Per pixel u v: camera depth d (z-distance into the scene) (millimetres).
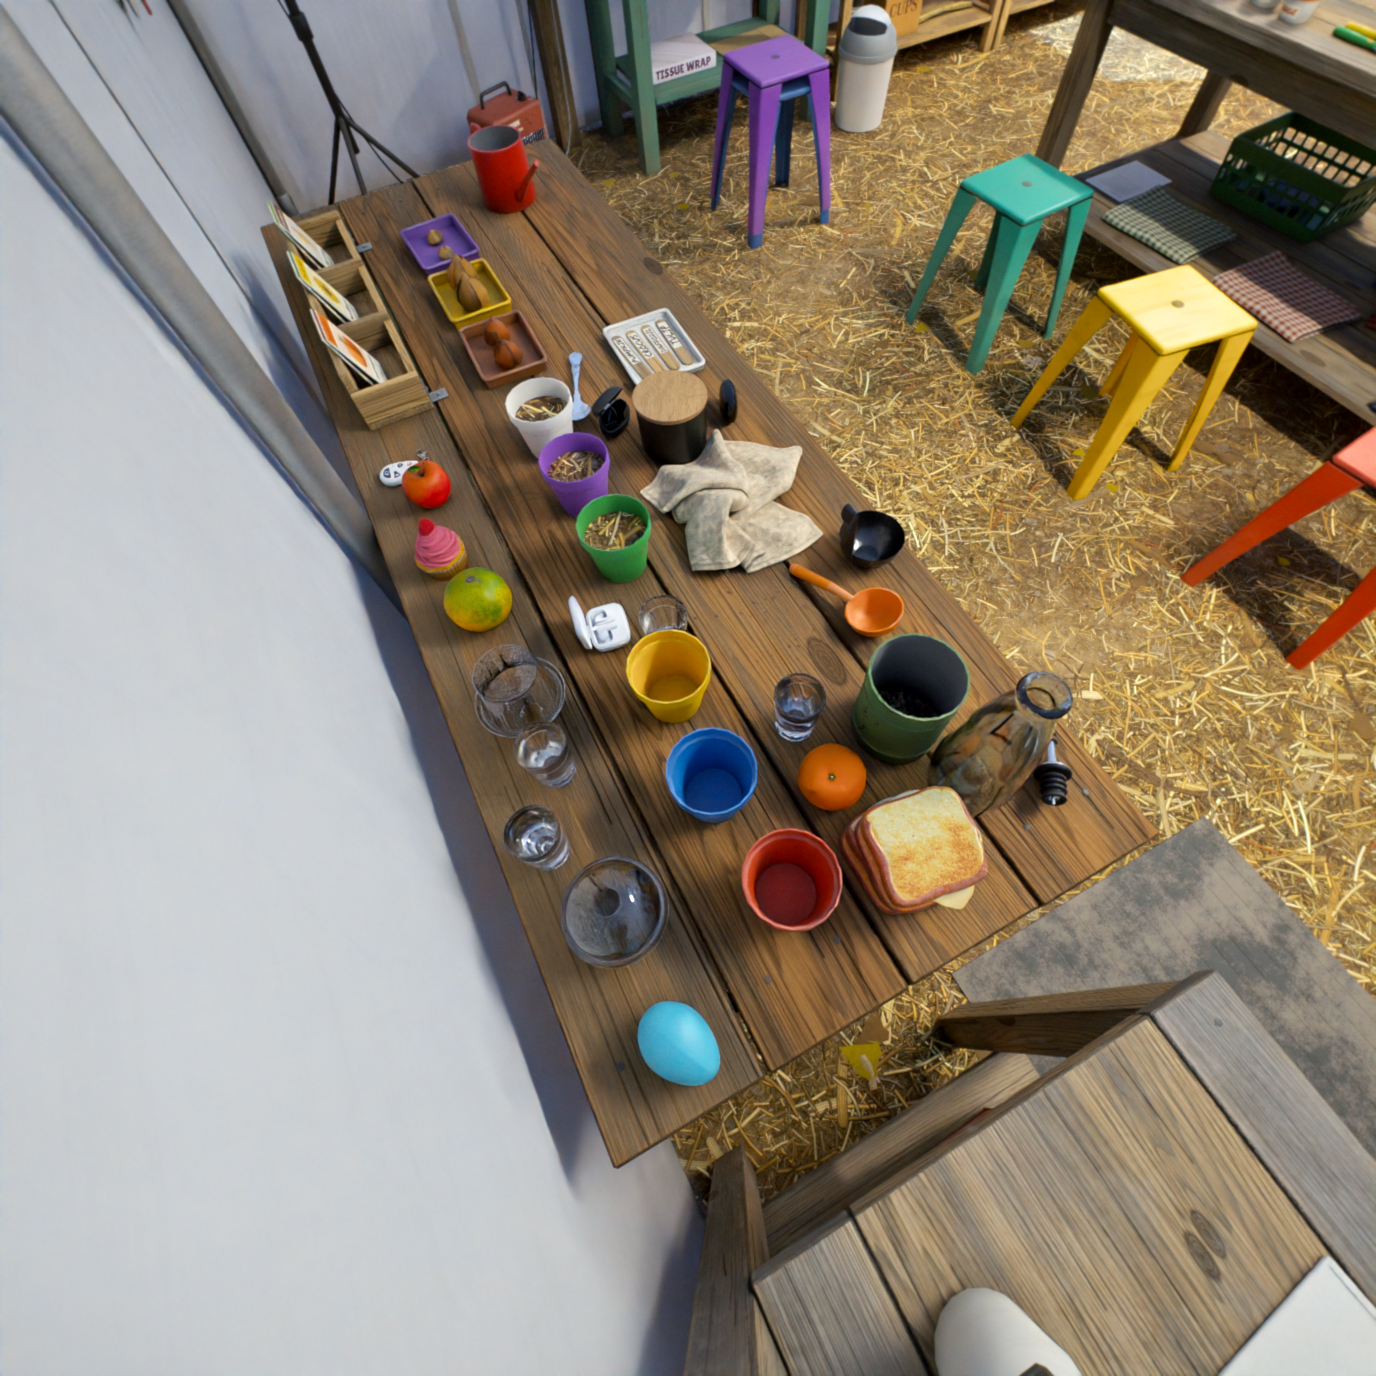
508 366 1035
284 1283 250
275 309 1381
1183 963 1348
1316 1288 520
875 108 2870
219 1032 279
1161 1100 586
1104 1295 529
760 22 2940
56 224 516
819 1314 532
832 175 2793
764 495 880
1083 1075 598
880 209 2659
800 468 929
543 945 653
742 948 643
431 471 884
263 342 1069
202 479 564
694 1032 564
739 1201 841
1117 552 1832
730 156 2904
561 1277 484
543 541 890
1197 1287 528
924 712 736
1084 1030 789
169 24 1961
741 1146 1223
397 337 1028
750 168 2386
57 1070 207
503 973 721
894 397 2157
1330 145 2135
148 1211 214
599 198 1278
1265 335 1916
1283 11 1600
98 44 938
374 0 2451
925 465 2014
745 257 2553
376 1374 273
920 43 3319
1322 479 1424
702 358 1025
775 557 853
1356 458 1378
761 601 828
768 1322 532
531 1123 581
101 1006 232
